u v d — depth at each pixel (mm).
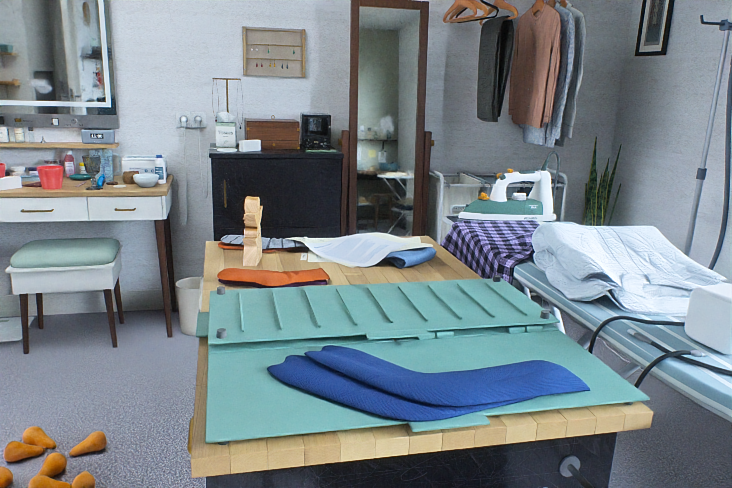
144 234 3282
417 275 1348
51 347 2893
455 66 3416
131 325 3172
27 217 2707
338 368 840
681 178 3213
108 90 3018
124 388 2545
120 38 3003
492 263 1430
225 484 733
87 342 2959
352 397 781
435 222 3393
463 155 3569
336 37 3231
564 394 823
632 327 1012
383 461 775
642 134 3500
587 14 3507
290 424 730
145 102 3107
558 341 992
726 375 853
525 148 3645
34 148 3049
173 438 2211
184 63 3098
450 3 3316
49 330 3078
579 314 1091
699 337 944
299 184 2964
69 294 3266
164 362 2784
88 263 2754
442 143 3520
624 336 978
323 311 1040
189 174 3250
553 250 1302
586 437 839
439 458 793
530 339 995
